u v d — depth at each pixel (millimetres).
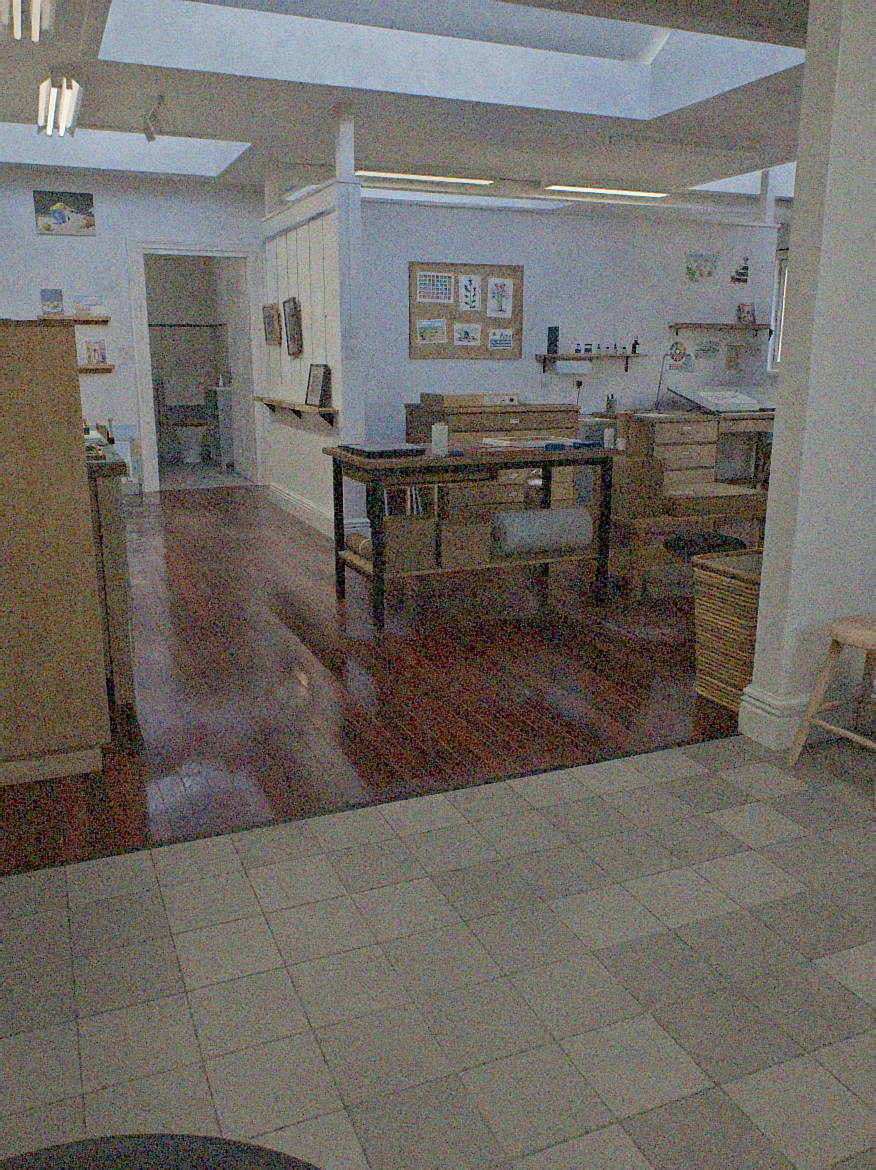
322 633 4183
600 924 2055
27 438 2536
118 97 5428
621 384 7422
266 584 5065
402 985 1860
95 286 7948
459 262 6685
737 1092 1588
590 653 3903
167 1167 84
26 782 2735
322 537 6349
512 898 2153
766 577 2943
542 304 7007
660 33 5670
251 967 1912
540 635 4151
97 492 3154
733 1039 1711
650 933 2023
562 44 5610
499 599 4756
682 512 4754
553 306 7045
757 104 5590
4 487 2541
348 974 1890
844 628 2683
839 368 2740
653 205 8593
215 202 8170
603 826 2480
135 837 2424
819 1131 1509
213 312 10915
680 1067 1644
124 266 8001
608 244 7110
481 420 6201
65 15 4106
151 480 8459
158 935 2017
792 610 2877
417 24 5262
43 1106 1560
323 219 5908
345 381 5889
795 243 2707
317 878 2235
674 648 3967
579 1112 1547
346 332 5814
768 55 4937
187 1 4769
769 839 2413
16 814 2546
